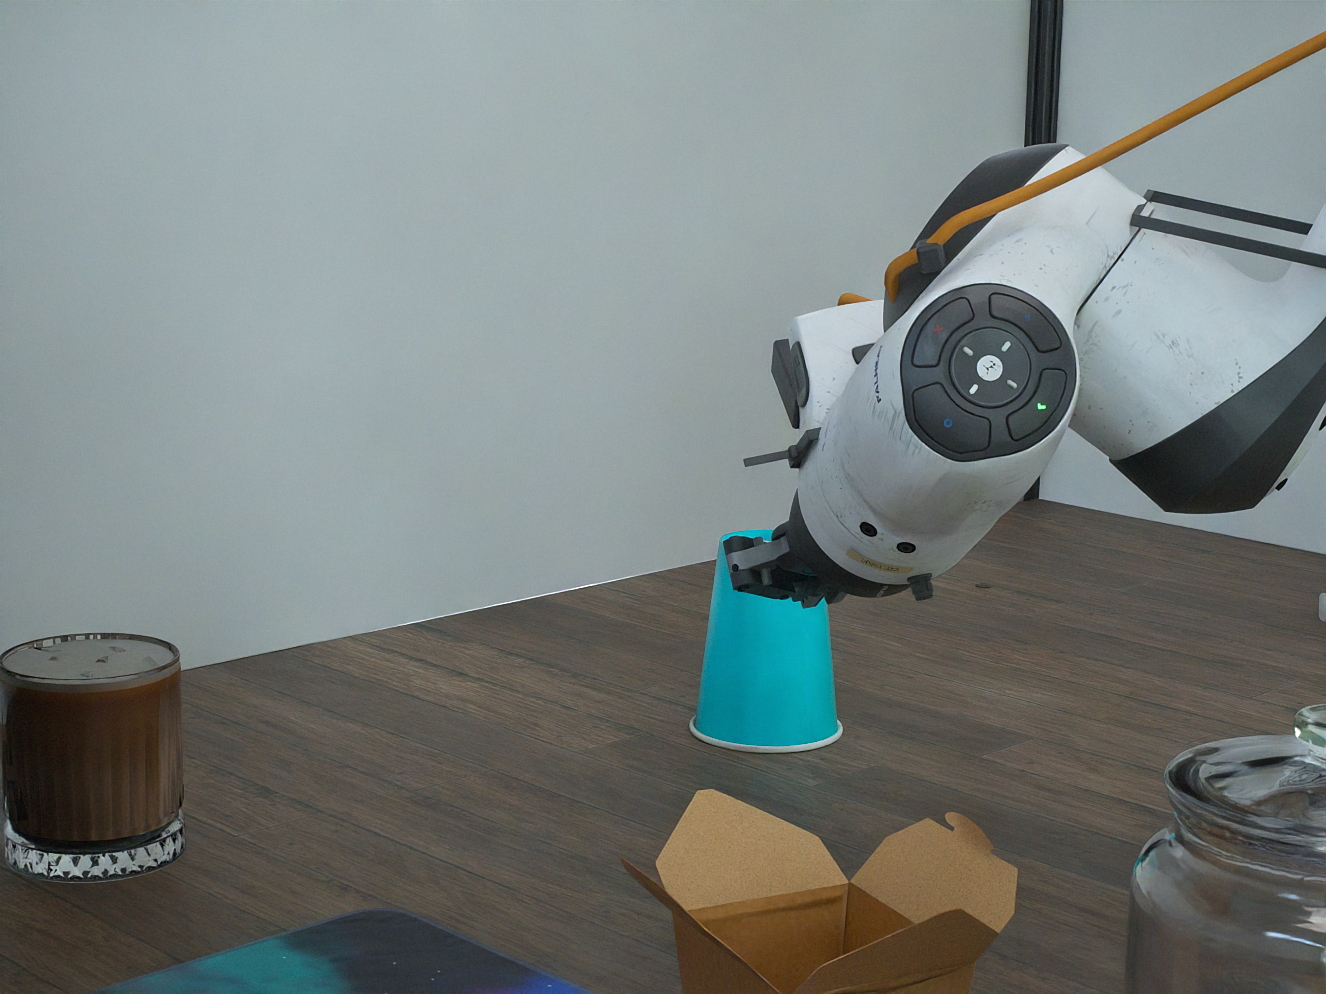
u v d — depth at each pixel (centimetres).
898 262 100.2
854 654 159.6
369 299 158.8
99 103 142.6
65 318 143.3
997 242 98.5
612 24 169.7
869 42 188.6
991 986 106.4
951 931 82.1
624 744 139.8
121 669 117.6
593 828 125.6
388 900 115.3
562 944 110.3
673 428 180.4
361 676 152.7
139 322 146.9
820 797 131.1
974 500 97.1
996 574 182.5
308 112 153.0
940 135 196.4
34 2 138.7
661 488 180.5
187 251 148.5
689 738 141.1
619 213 173.1
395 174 158.6
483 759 136.6
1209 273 100.6
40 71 139.6
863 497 101.4
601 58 169.5
